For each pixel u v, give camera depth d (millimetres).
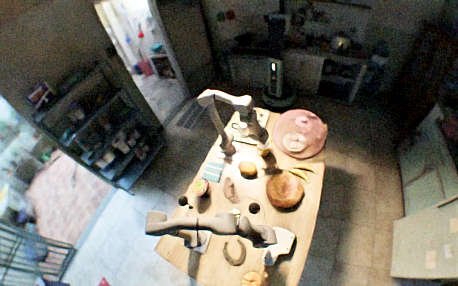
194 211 881
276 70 1889
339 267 996
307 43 2098
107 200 1786
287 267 613
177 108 2848
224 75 3100
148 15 2893
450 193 571
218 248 727
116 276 1142
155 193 1793
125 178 1833
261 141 873
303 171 936
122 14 3032
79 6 918
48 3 654
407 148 1317
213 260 688
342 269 977
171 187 1822
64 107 1114
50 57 864
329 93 2320
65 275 1060
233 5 2258
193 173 1910
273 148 1086
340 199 1398
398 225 952
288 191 854
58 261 1173
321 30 2008
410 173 1131
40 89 760
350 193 1409
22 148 1986
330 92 2283
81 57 1141
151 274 1175
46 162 2622
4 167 1579
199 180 902
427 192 824
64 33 903
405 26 1288
